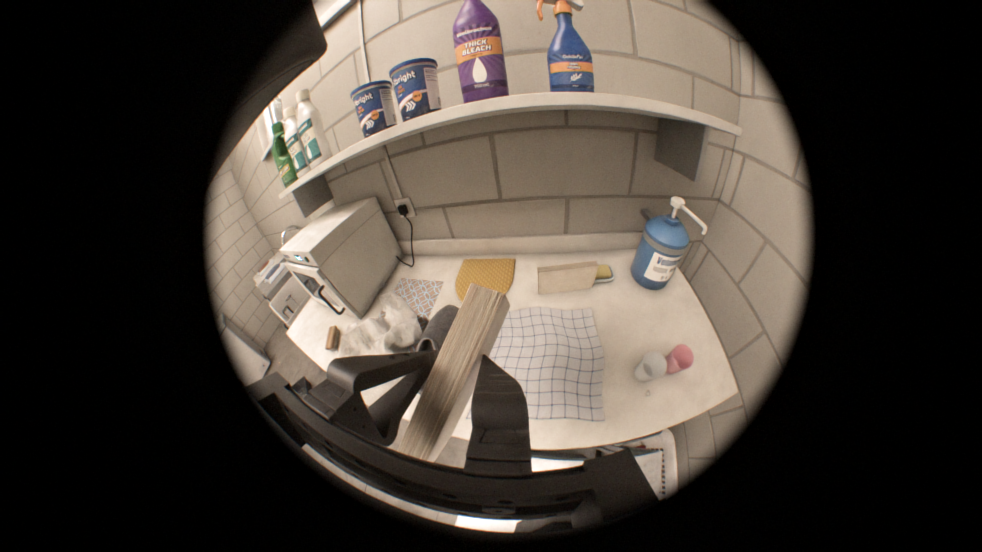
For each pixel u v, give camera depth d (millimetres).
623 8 206
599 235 632
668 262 404
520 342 435
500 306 115
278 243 1157
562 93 230
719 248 477
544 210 625
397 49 331
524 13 271
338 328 470
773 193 192
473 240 709
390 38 303
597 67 340
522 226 673
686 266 696
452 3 251
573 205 600
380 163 571
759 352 174
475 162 551
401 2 225
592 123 438
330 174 605
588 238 645
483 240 703
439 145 525
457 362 93
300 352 1000
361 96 261
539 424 261
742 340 271
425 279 667
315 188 563
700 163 268
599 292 524
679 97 322
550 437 233
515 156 527
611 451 325
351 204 620
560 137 477
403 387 77
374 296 594
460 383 87
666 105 200
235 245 699
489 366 87
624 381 297
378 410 56
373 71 366
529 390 329
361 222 558
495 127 481
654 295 464
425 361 99
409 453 59
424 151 539
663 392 240
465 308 108
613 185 537
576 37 190
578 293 537
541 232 679
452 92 425
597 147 477
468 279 635
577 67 219
